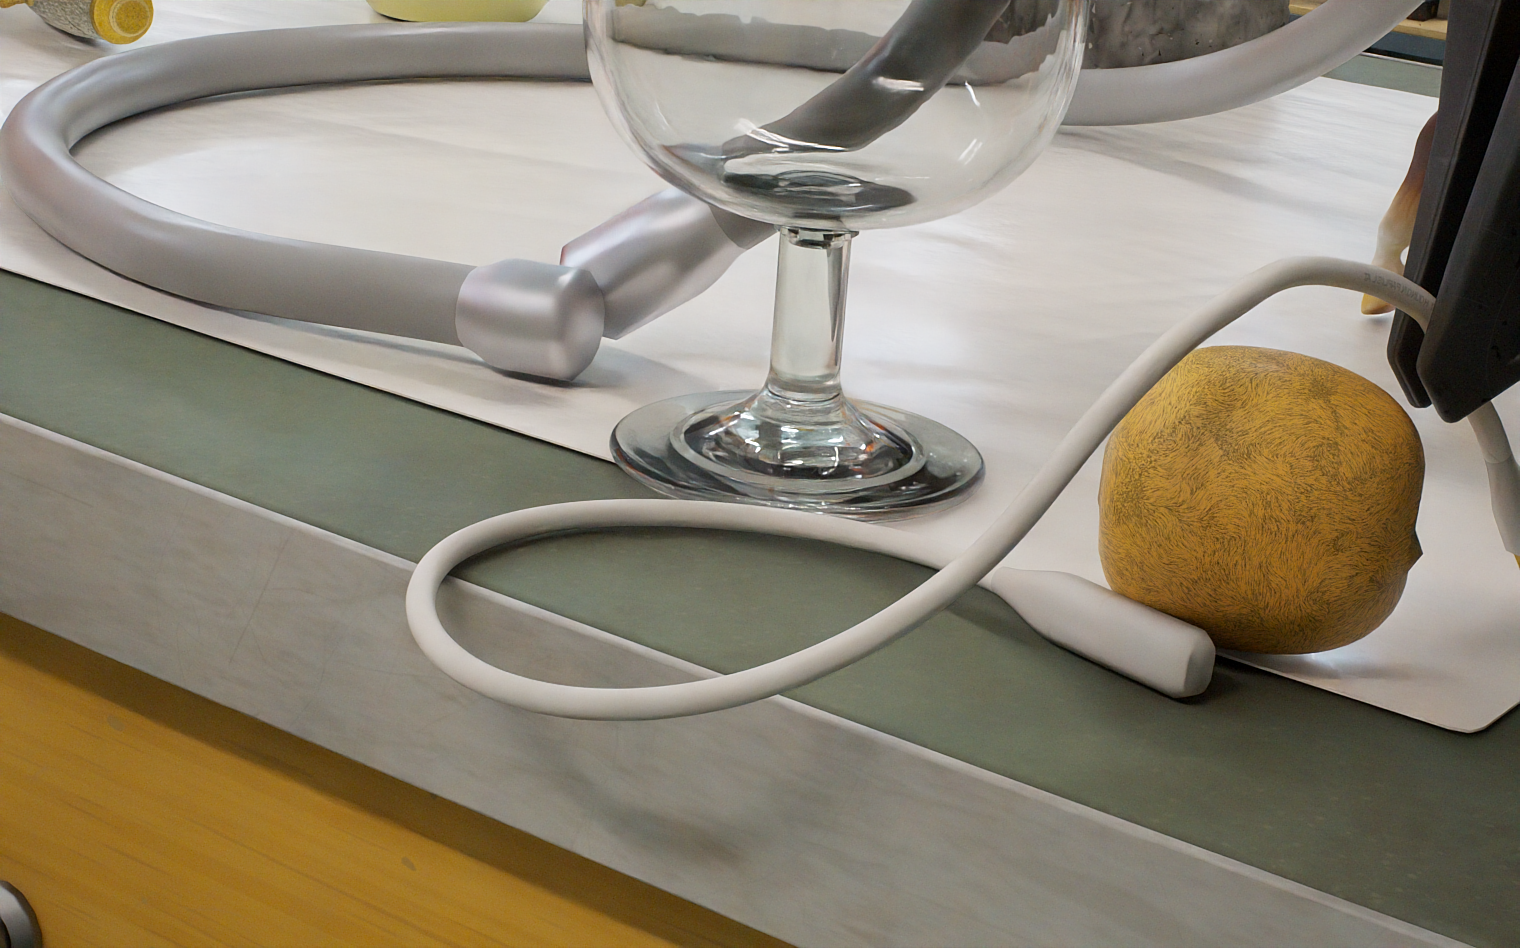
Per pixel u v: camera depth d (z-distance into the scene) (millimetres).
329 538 460
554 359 536
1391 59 982
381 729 463
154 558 488
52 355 543
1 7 827
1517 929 360
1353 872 372
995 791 391
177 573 485
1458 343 433
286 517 467
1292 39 747
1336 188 771
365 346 559
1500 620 462
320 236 638
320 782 503
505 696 404
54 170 611
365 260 553
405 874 495
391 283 549
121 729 534
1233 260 682
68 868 553
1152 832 378
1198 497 417
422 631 421
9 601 515
